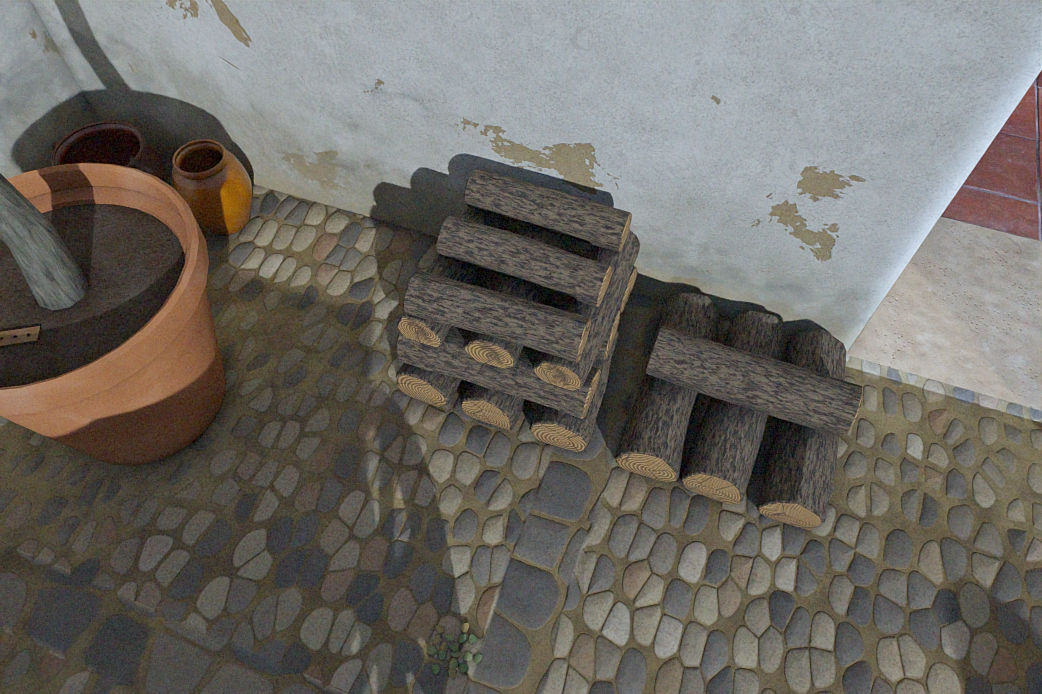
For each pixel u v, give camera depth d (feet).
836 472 4.682
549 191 4.565
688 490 4.609
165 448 4.567
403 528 4.462
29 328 3.809
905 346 5.224
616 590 4.263
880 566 4.349
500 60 4.258
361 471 4.669
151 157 5.689
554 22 3.940
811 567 4.343
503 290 4.409
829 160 4.007
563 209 4.492
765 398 4.387
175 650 4.068
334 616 4.174
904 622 4.172
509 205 4.578
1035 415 4.919
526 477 4.652
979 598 4.248
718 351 4.463
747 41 3.643
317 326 5.293
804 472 4.337
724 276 5.007
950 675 4.018
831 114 3.789
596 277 4.196
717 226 4.674
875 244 4.340
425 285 4.155
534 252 4.291
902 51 3.414
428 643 4.096
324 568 4.325
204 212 5.411
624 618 4.176
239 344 5.203
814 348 4.845
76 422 3.849
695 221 4.708
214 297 5.434
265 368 5.093
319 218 5.882
